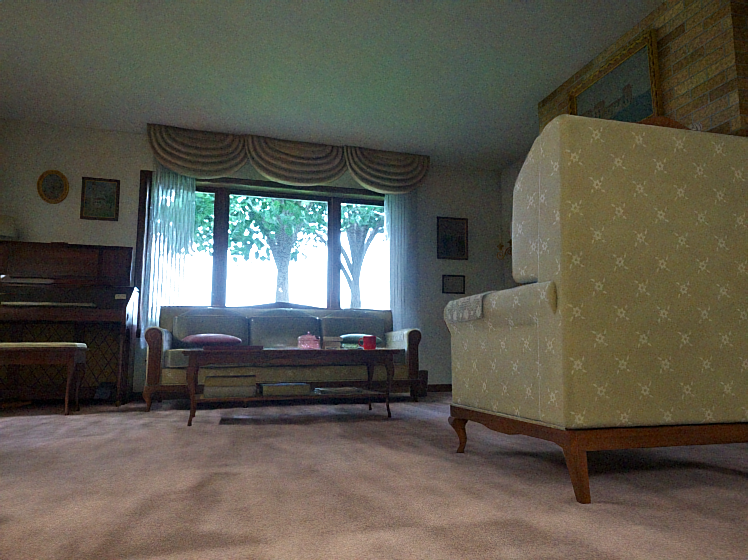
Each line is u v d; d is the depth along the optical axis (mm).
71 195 4775
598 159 1478
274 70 3910
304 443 2308
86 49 3660
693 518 1257
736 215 1600
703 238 1560
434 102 4411
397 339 4530
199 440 2423
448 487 1532
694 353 1521
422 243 5667
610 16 3330
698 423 1521
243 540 1110
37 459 2036
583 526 1191
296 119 4712
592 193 1464
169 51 3674
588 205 1458
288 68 3883
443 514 1276
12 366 4155
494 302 1748
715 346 1543
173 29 3431
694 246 1549
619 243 1477
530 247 1600
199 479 1659
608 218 1473
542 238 1529
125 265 4523
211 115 4634
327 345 3540
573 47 3652
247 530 1172
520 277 1655
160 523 1231
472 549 1050
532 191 1599
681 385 1500
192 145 4835
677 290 1521
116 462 1948
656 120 1604
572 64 3863
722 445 2259
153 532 1170
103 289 4462
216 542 1100
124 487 1575
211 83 4095
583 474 1388
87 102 4410
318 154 5172
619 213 1485
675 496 1447
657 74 3188
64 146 4815
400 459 1941
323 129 4921
